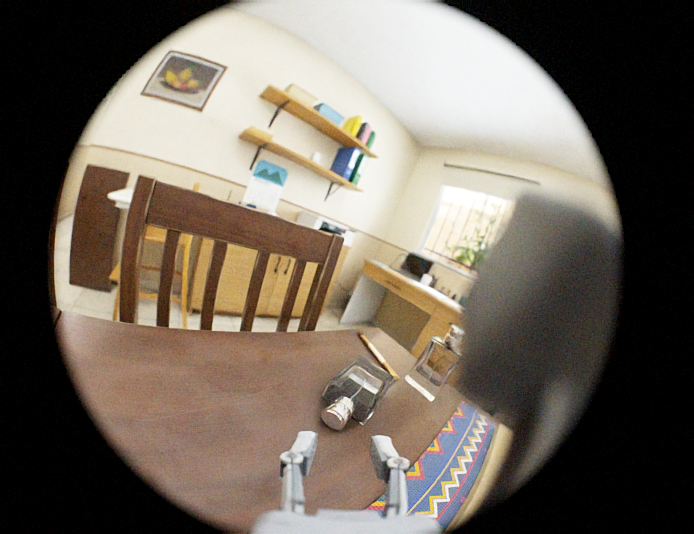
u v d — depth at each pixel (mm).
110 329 148
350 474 133
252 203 1526
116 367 119
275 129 1368
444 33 624
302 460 81
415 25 654
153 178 223
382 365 340
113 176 797
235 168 1338
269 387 208
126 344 150
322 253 452
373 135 1672
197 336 228
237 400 172
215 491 77
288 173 1590
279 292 1612
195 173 1184
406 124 1993
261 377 217
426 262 2061
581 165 830
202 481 80
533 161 1318
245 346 256
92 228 775
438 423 228
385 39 883
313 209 1867
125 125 715
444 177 2057
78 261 727
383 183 2221
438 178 2131
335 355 322
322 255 453
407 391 287
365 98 1638
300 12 730
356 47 1056
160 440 91
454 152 1992
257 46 940
